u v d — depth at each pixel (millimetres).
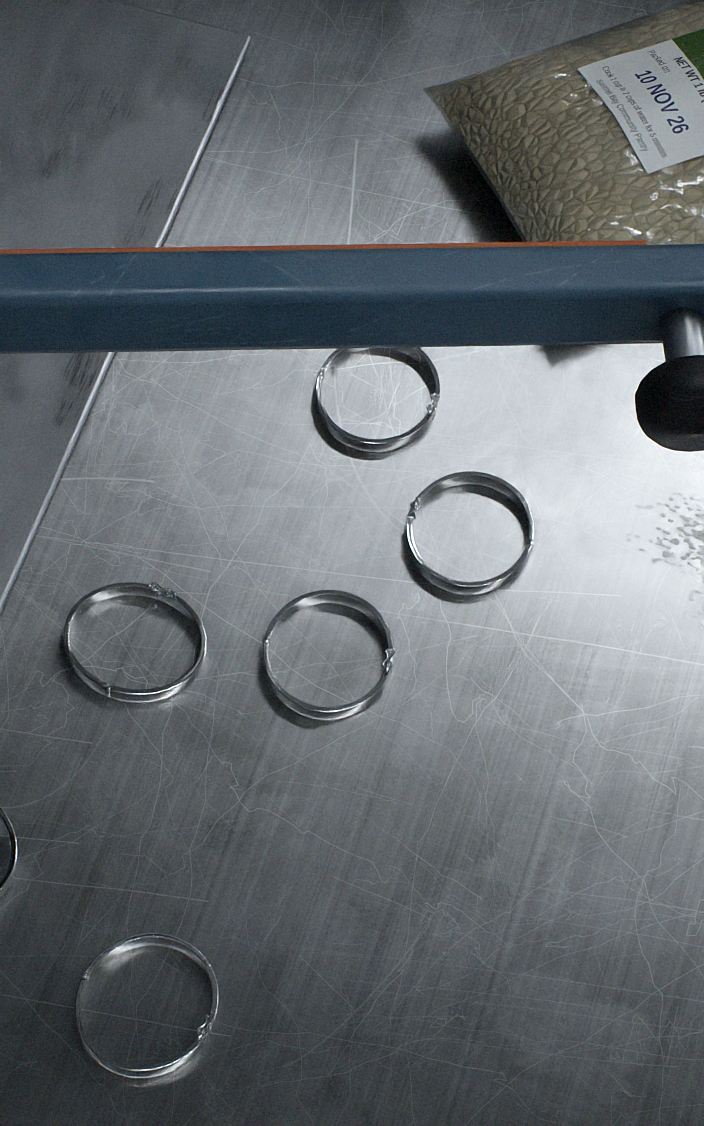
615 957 1353
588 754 1408
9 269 1212
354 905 1362
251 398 1508
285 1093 1313
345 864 1373
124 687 1418
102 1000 1333
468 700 1421
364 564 1458
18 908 1356
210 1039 1326
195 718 1410
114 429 1495
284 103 1610
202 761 1398
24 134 1579
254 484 1481
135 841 1375
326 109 1609
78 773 1393
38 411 1486
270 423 1500
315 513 1473
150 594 1442
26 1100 1307
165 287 1211
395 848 1378
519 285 1219
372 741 1407
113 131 1582
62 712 1409
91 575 1450
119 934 1351
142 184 1564
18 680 1418
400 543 1466
